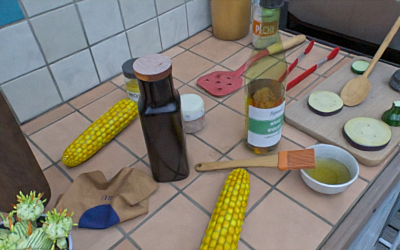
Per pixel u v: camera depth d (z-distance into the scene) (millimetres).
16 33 682
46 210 598
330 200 581
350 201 578
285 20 1073
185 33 999
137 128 738
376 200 578
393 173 615
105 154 687
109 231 560
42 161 682
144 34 896
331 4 951
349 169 593
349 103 727
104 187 599
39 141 725
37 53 725
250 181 618
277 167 588
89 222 562
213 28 998
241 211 532
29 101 756
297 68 870
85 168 663
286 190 600
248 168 640
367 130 653
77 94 831
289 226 549
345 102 730
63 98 810
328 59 867
